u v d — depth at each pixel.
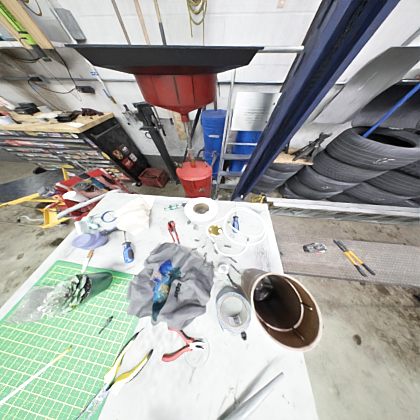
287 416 0.236
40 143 1.086
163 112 1.138
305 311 0.252
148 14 0.648
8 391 0.252
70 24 0.682
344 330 0.872
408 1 0.553
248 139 0.993
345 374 0.750
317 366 0.770
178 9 0.626
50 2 0.627
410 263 1.018
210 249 0.443
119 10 0.644
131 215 0.456
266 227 0.493
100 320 0.320
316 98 0.467
